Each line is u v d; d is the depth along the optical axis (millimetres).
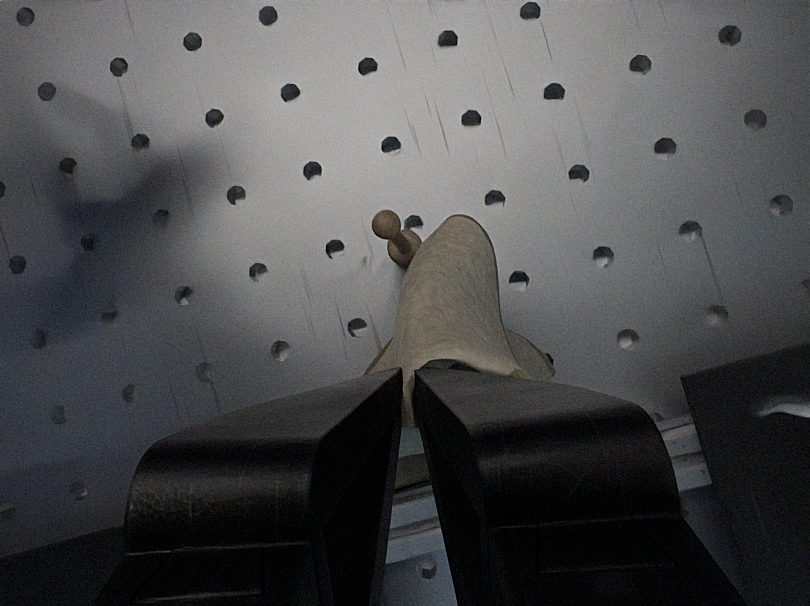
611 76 305
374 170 318
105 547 295
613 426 54
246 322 325
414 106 316
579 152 307
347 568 83
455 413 63
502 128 311
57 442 336
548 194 308
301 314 322
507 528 51
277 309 323
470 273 187
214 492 53
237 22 326
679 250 301
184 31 329
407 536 287
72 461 336
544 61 309
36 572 299
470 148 312
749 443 263
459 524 88
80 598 296
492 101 311
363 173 318
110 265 333
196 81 328
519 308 310
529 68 309
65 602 297
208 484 53
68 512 336
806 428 261
